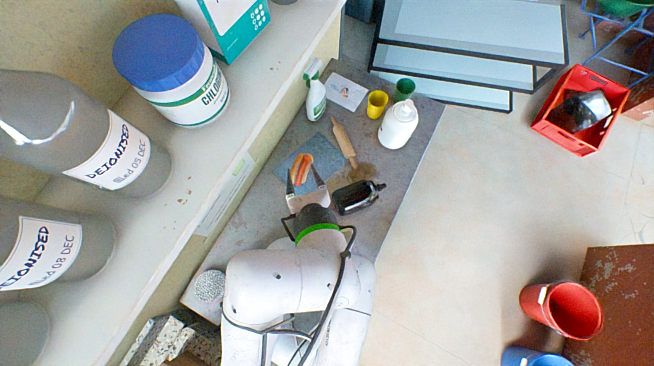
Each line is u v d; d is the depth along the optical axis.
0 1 0.250
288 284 0.395
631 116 1.878
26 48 0.281
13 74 0.281
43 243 0.244
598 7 1.682
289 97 0.947
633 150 1.826
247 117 0.378
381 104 1.034
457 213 1.721
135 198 0.346
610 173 1.782
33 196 0.351
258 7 0.389
